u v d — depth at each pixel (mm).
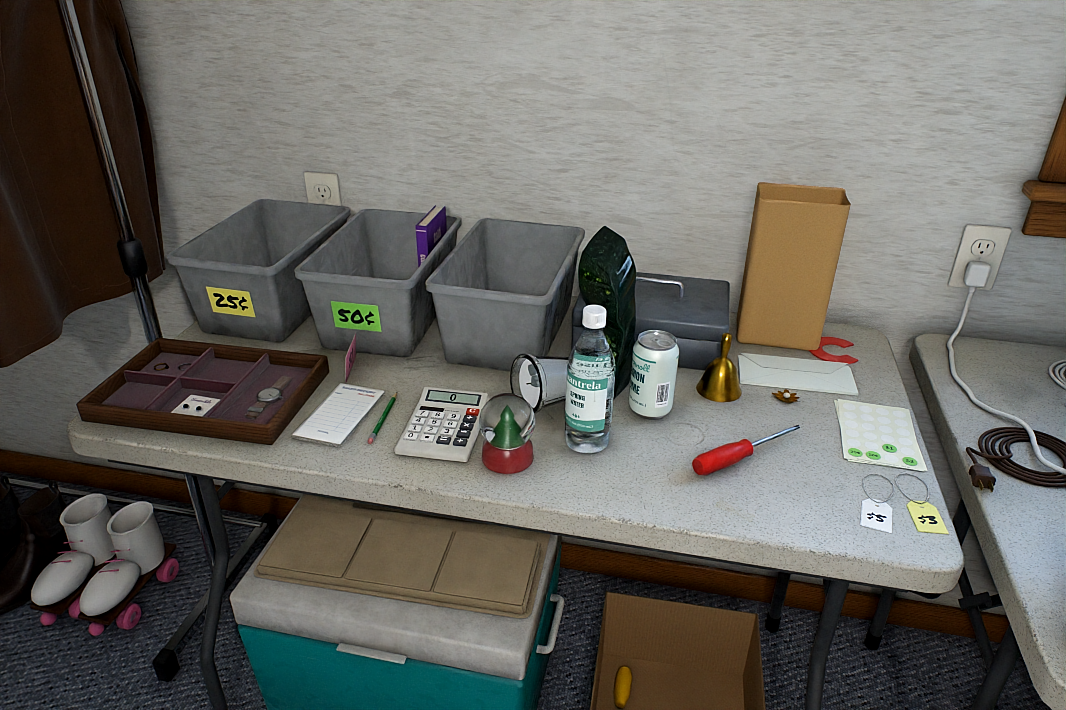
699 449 1089
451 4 1314
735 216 1384
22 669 1633
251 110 1491
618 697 1548
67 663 1647
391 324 1261
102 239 1455
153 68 1493
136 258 1359
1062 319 1346
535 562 1373
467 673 1289
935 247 1334
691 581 1817
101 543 1778
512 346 1229
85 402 1123
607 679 1614
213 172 1577
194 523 2015
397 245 1496
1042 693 791
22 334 1287
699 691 1591
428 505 1023
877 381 1244
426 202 1504
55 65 1326
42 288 1321
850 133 1275
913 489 1018
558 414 1160
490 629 1273
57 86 1335
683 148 1346
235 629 1725
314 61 1416
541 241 1429
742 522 962
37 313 1306
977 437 1117
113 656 1662
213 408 1119
